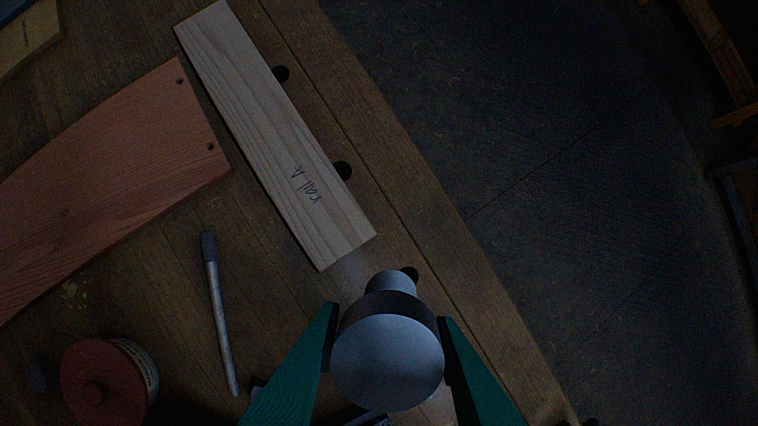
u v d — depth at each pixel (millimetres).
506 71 1468
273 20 444
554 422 438
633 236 1477
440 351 111
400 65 1406
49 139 387
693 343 1484
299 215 405
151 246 396
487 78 1451
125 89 392
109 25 413
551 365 1363
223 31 414
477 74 1447
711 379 1488
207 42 410
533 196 1424
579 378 1374
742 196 1408
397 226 437
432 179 448
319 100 440
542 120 1466
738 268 1586
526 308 1372
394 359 112
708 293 1527
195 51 407
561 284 1402
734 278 1573
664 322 1464
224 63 411
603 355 1400
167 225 402
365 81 451
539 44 1510
